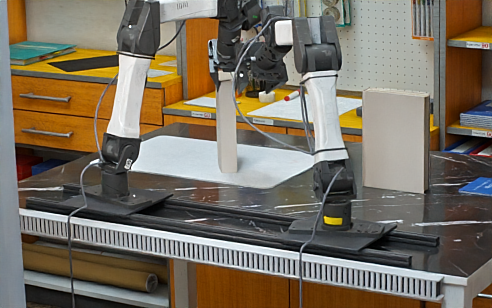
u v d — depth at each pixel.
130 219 3.284
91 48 5.162
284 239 3.062
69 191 3.543
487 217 3.264
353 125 4.255
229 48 3.539
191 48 4.630
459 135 4.311
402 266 2.947
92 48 5.160
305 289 4.442
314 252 3.052
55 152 5.359
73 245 5.419
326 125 3.081
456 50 4.220
